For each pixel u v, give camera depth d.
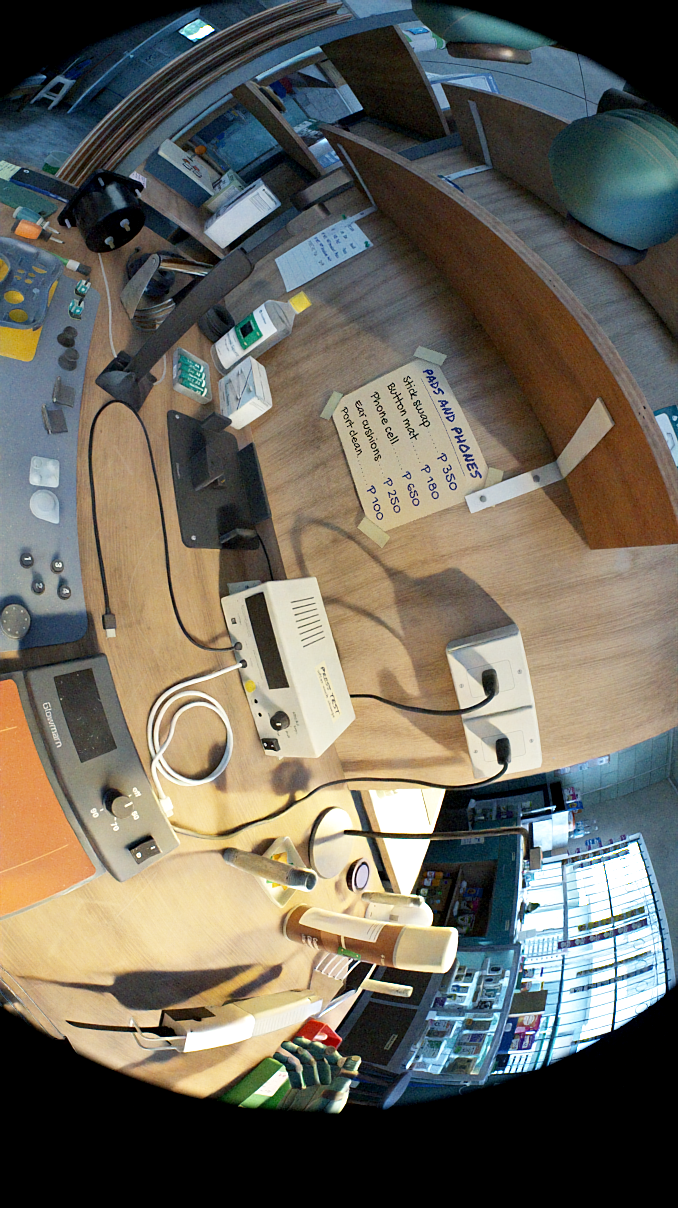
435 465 0.373
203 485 0.354
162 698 0.242
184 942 0.125
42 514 0.193
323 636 0.367
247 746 0.303
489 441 0.344
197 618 0.313
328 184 0.150
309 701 0.303
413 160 0.355
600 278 0.239
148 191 0.332
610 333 0.249
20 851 0.081
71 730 0.145
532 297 0.170
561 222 0.246
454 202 0.166
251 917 0.190
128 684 0.222
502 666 0.294
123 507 0.272
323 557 0.452
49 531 0.197
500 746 0.273
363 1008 0.535
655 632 0.237
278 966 0.163
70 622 0.194
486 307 0.279
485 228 0.158
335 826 0.349
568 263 0.260
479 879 1.511
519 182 0.256
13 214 0.121
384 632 0.407
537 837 1.729
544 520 0.313
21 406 0.184
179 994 0.076
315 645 0.347
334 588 0.443
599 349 0.128
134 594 0.257
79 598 0.207
